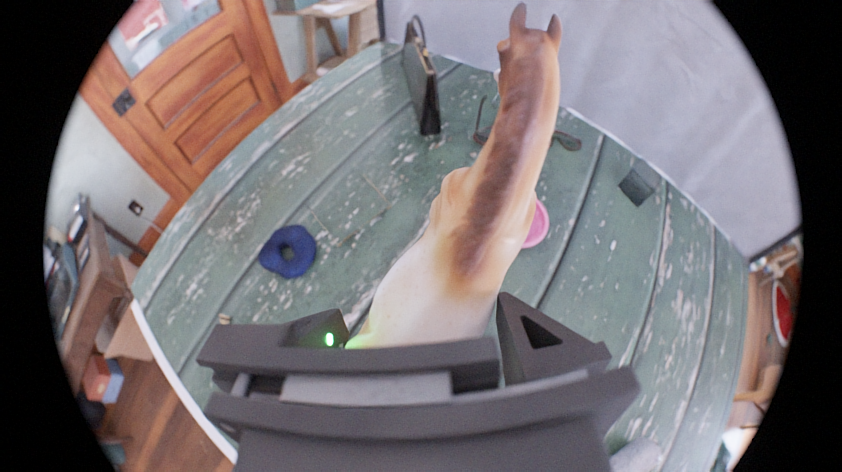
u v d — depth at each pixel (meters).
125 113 0.706
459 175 0.111
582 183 0.601
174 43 0.743
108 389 0.820
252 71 1.306
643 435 0.368
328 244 0.530
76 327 0.430
